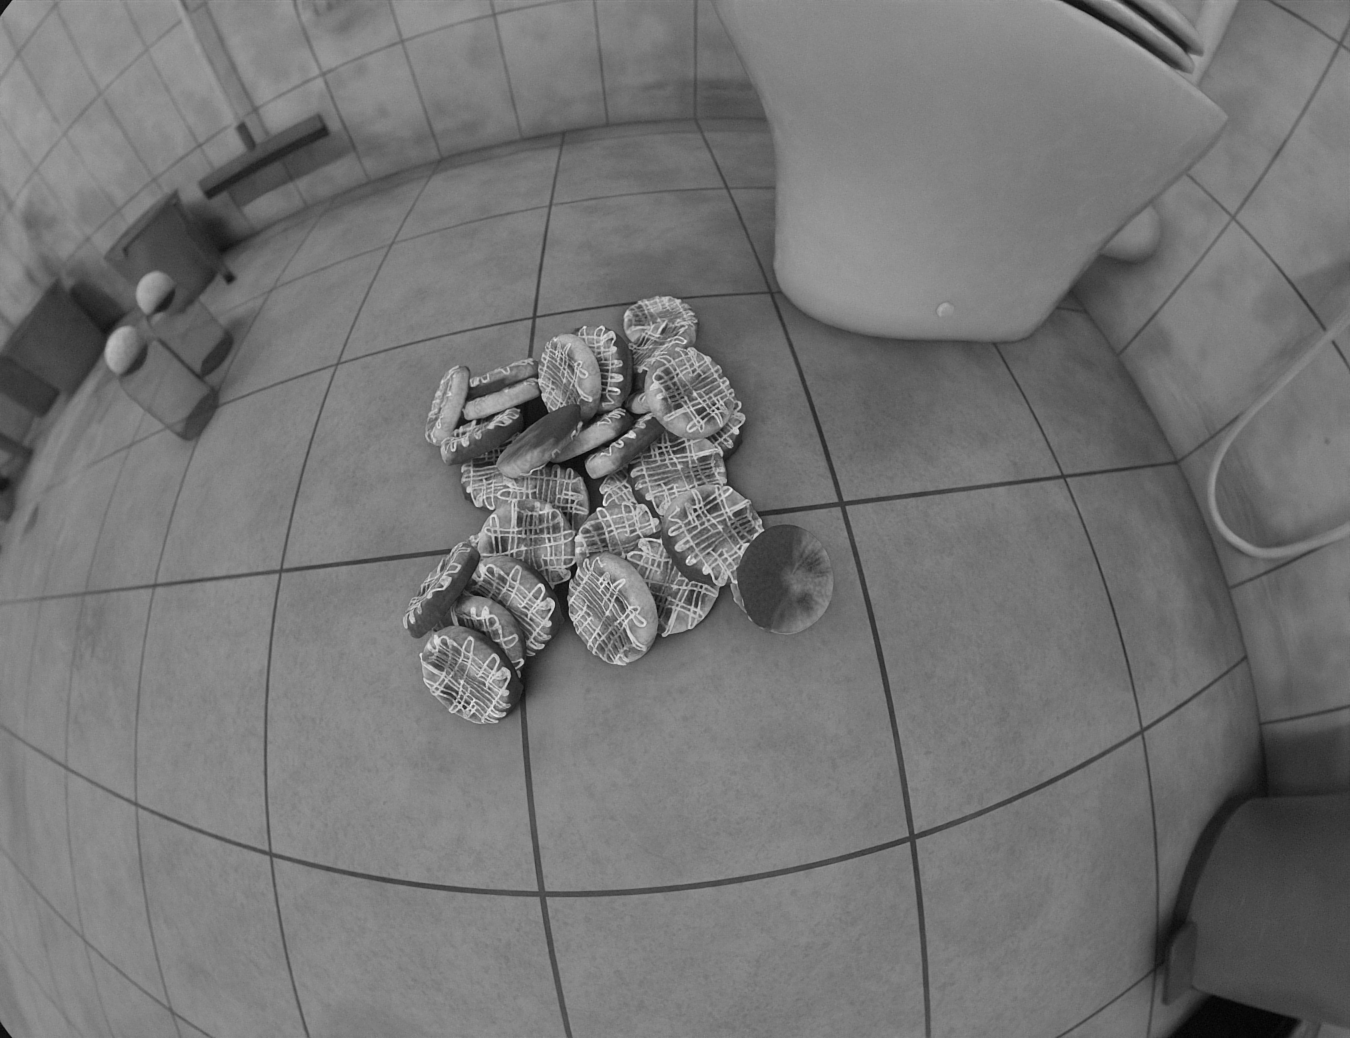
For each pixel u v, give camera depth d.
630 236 0.589
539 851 0.292
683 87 0.737
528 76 0.660
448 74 0.608
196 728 0.305
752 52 0.249
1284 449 0.260
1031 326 0.481
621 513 0.368
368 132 0.662
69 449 0.495
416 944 0.248
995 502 0.413
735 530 0.358
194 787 0.277
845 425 0.448
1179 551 0.385
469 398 0.417
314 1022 0.189
